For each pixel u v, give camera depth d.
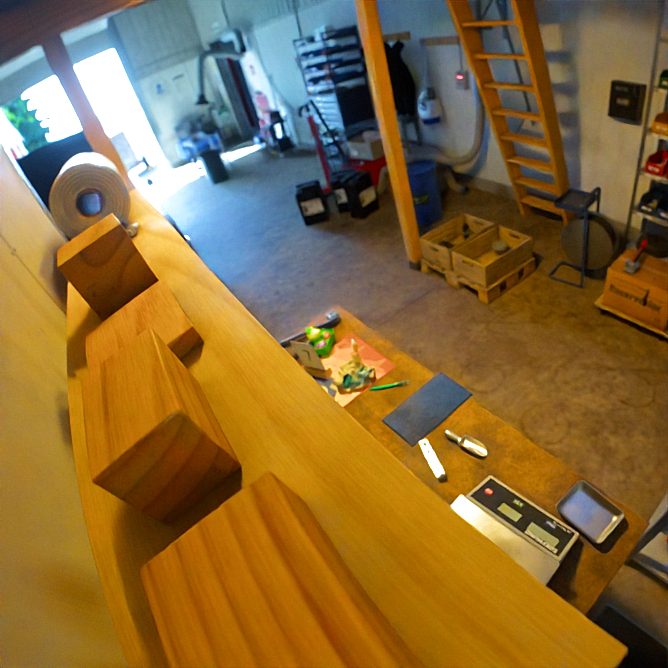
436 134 4.189
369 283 3.271
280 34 4.510
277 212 4.543
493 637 0.174
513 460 1.146
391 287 3.207
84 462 0.245
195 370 0.302
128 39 4.968
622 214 3.373
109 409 0.188
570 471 1.113
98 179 0.499
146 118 6.390
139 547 0.202
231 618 0.140
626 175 3.071
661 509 1.773
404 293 3.140
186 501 0.215
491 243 3.158
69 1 0.686
